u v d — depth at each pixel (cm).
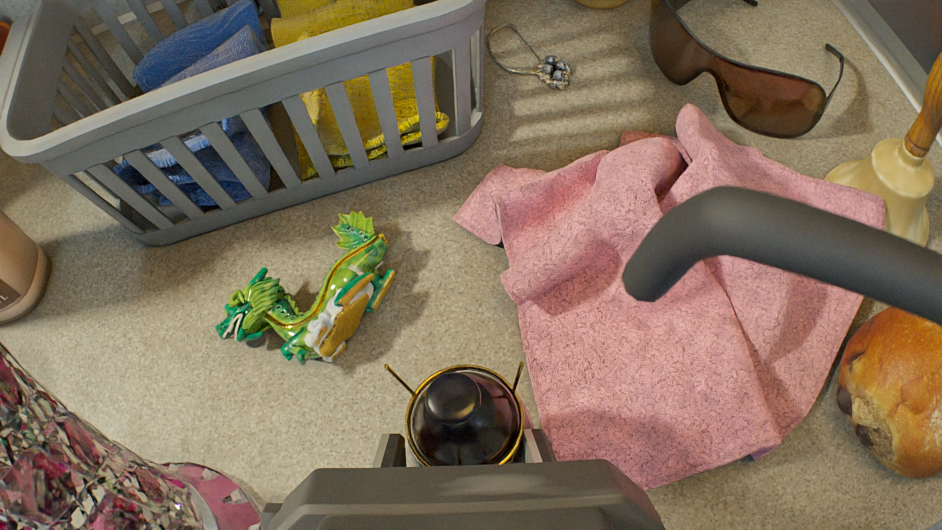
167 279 41.9
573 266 34.4
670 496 31.7
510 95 46.1
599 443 33.1
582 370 35.2
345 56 32.6
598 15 49.3
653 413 32.8
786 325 34.8
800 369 33.3
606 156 36.4
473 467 19.7
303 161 43.4
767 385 33.3
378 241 38.1
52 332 41.0
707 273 34.2
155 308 40.9
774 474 31.4
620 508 17.7
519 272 34.7
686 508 31.3
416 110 43.0
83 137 30.6
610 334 36.0
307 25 43.5
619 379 34.5
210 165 39.1
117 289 42.0
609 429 33.4
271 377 37.6
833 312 34.6
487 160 43.4
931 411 27.1
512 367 36.2
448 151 42.6
